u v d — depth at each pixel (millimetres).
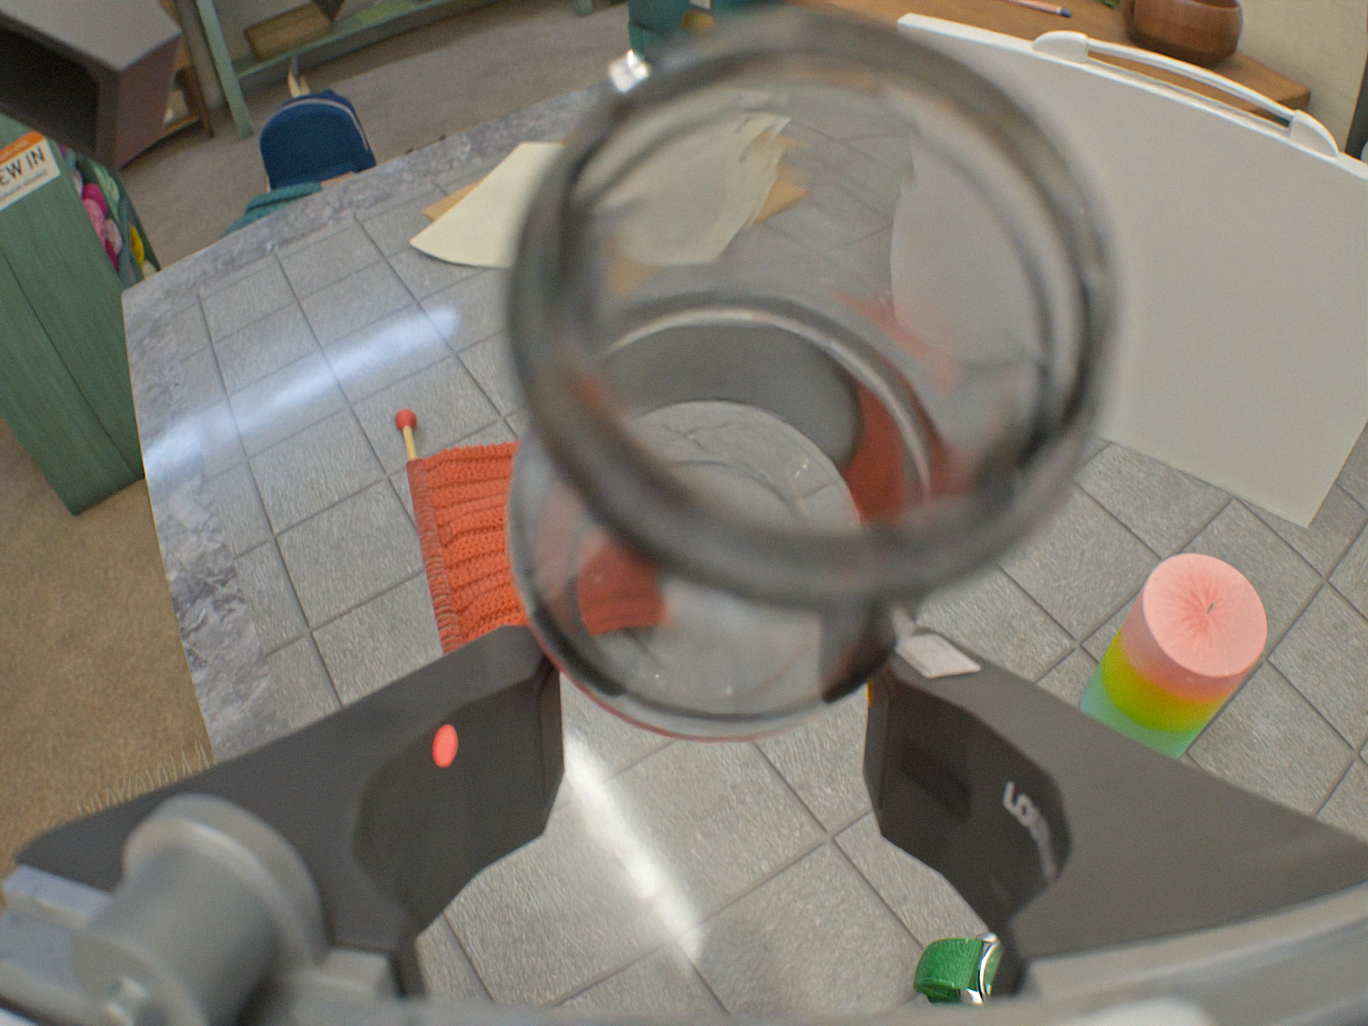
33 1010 51
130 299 798
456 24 3343
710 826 407
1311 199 346
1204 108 357
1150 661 341
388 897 67
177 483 603
